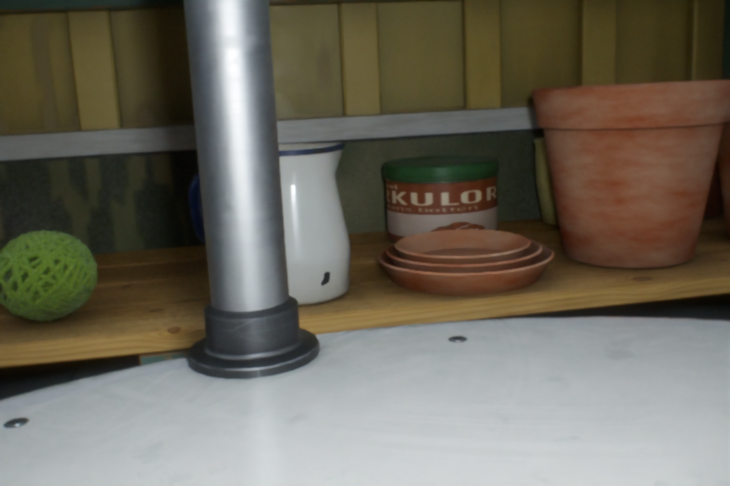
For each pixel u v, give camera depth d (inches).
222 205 9.54
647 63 37.55
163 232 34.90
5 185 33.31
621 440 7.40
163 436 8.01
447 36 35.52
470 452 7.32
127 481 7.08
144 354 21.44
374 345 10.59
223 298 9.83
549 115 25.57
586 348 10.04
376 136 35.04
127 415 8.60
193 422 8.32
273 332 9.84
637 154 23.97
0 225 33.57
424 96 35.88
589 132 24.49
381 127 35.00
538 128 36.44
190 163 34.53
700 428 7.57
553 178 27.02
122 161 33.98
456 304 22.69
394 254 26.07
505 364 9.61
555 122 25.34
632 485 6.56
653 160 23.95
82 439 8.03
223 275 9.75
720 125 24.62
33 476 7.26
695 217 25.24
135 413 8.64
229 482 6.97
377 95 34.84
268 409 8.58
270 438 7.84
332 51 34.72
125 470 7.29
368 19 34.11
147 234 34.79
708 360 9.38
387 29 34.97
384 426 7.99
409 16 35.03
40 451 7.79
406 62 35.42
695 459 6.95
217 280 9.84
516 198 37.66
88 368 32.96
